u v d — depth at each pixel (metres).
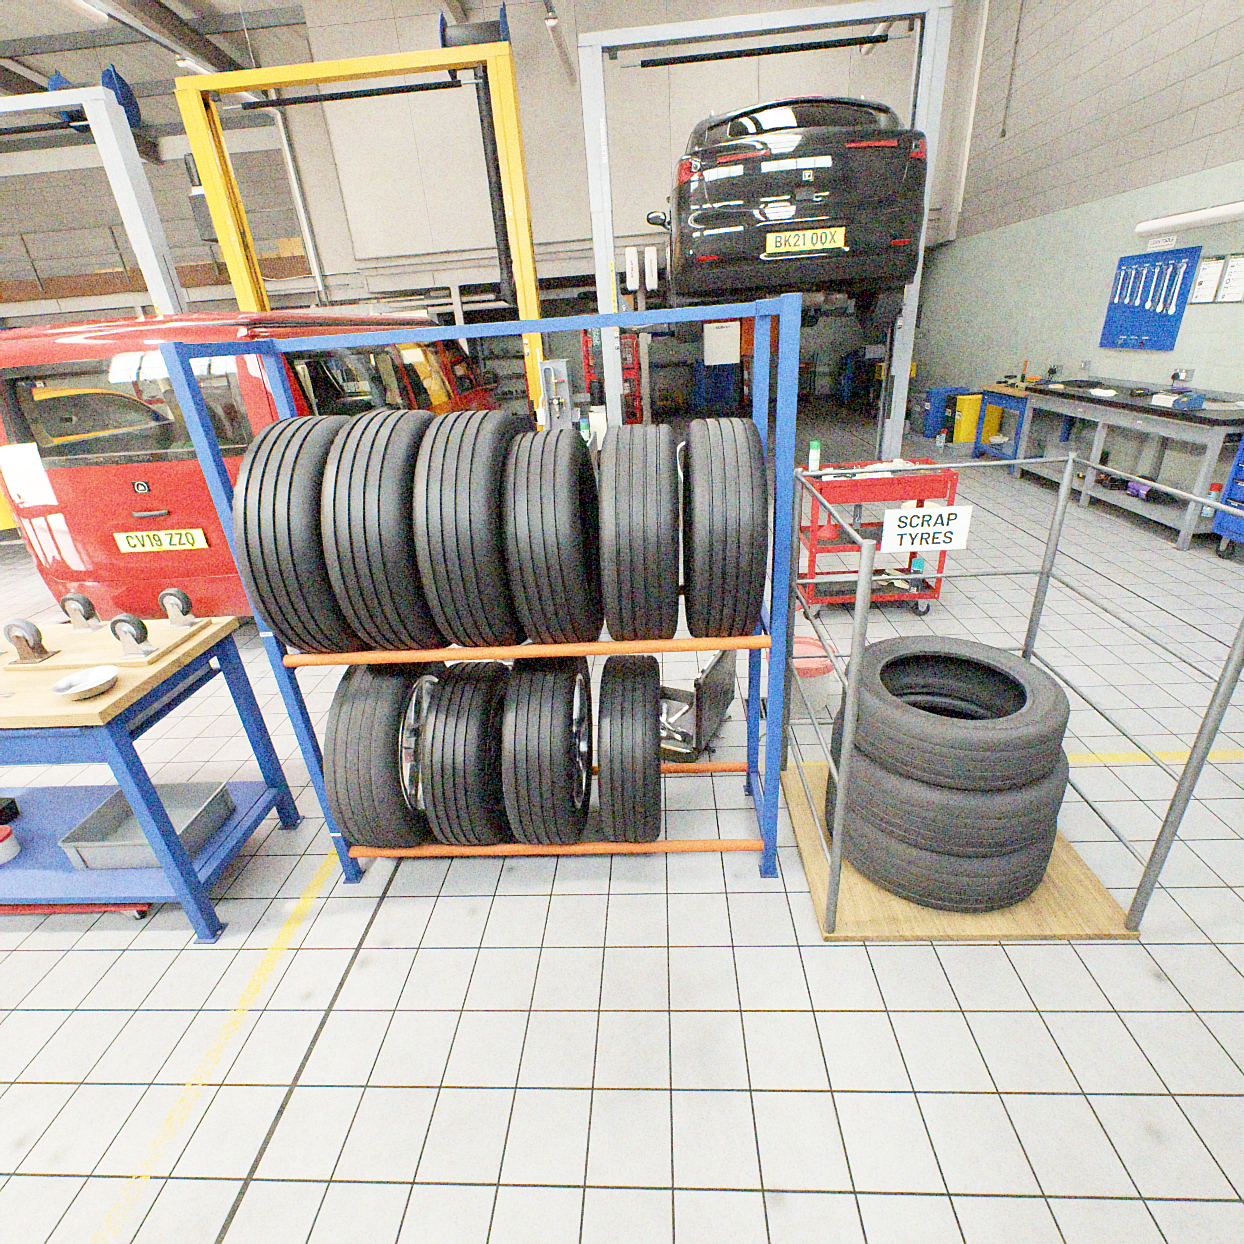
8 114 6.189
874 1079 1.547
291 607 1.642
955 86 8.396
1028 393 6.314
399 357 4.740
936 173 8.811
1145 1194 1.315
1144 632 1.725
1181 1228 1.264
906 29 8.173
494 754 2.258
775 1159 1.414
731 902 2.043
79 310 11.106
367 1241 1.333
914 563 3.727
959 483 6.521
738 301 5.526
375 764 1.894
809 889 2.062
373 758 1.894
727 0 8.132
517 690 1.931
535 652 1.802
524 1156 1.452
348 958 1.954
